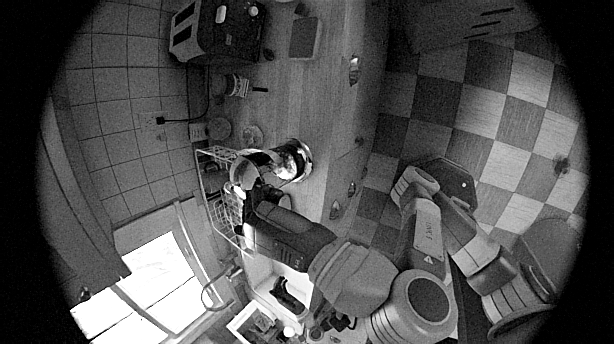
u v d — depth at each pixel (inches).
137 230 18.27
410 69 34.75
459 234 9.02
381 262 5.23
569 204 18.31
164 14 13.25
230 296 41.90
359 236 59.30
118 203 15.64
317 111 14.58
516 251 28.24
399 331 3.31
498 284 5.92
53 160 4.38
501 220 31.56
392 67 36.85
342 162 21.89
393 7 30.28
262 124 18.57
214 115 23.47
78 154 9.40
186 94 21.16
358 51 16.44
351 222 51.02
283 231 6.29
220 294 36.99
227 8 9.78
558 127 17.74
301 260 5.89
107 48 9.55
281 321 42.00
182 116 21.81
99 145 12.32
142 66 14.14
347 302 4.64
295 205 19.90
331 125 14.35
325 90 13.53
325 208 18.76
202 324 33.40
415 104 37.19
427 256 5.63
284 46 13.92
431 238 6.63
